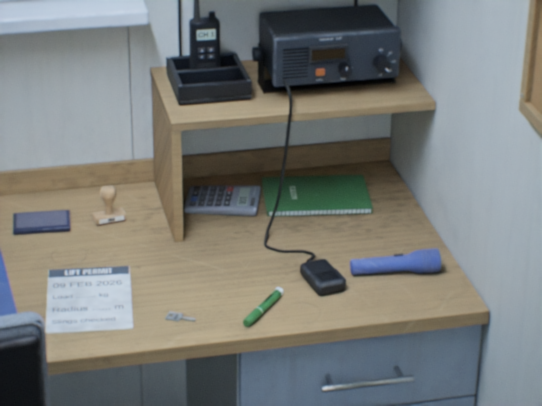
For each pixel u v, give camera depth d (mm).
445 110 2660
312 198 2854
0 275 2557
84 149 2882
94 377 3143
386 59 2668
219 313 2496
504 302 2449
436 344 2552
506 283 2431
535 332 2321
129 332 2440
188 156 2929
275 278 2603
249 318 2453
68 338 2421
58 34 2757
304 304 2526
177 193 2667
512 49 2305
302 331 2449
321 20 2712
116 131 2880
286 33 2650
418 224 2790
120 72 2822
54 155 2873
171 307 2512
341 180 2926
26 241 2711
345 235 2747
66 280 2581
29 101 2808
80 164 2890
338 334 2466
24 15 2640
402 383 2576
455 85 2592
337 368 2527
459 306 2527
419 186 2862
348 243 2720
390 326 2483
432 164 2767
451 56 2599
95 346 2401
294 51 2641
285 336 2443
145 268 2628
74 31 2761
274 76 2657
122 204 2847
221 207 2806
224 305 2520
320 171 2987
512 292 2407
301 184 2908
